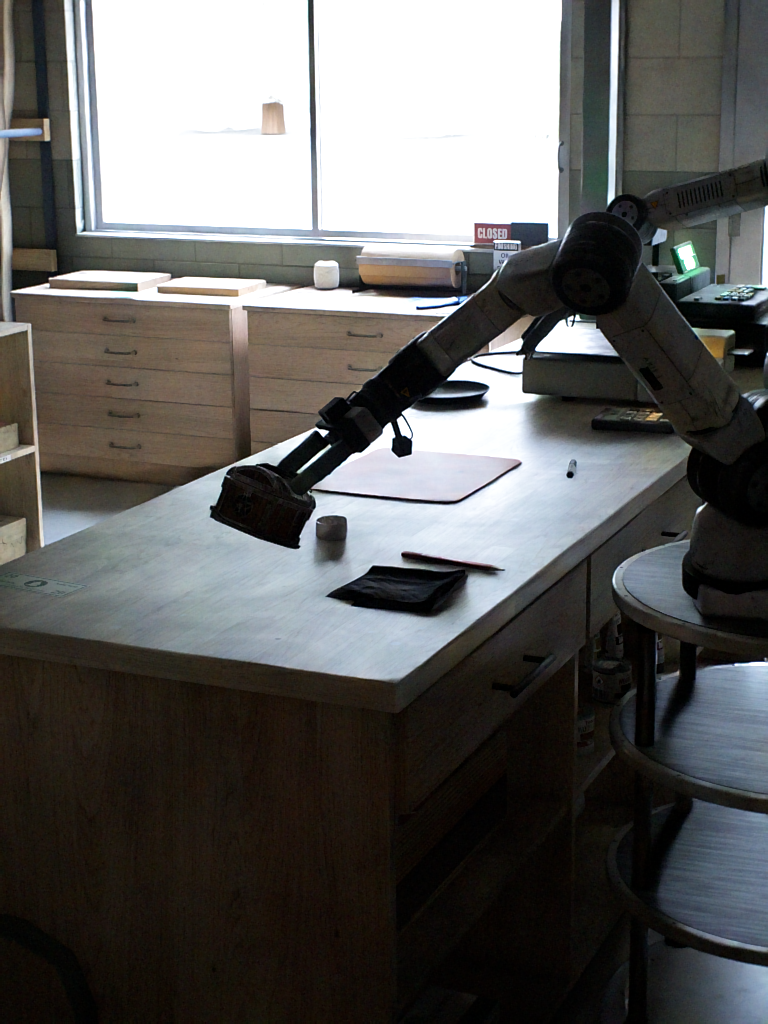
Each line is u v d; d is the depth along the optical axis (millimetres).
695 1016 2804
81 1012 2395
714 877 2734
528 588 2615
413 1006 2873
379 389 2509
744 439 2415
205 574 2658
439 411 3823
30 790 2491
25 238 7778
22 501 5661
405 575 2610
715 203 2843
